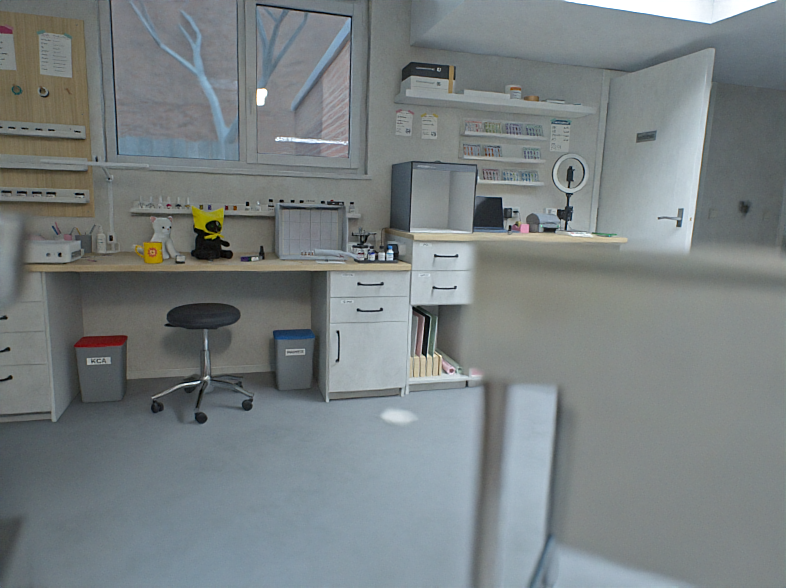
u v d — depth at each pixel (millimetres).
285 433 2579
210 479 2141
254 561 1671
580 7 2634
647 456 731
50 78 2880
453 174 3498
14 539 903
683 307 687
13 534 916
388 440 2542
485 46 3346
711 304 672
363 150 3482
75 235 2955
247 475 2181
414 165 3069
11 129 2791
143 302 3210
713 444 693
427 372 3231
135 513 1898
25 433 2486
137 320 3218
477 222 3617
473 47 3376
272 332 3455
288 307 3456
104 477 2129
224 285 3323
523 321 783
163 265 2601
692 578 726
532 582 1337
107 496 1998
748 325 658
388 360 3029
